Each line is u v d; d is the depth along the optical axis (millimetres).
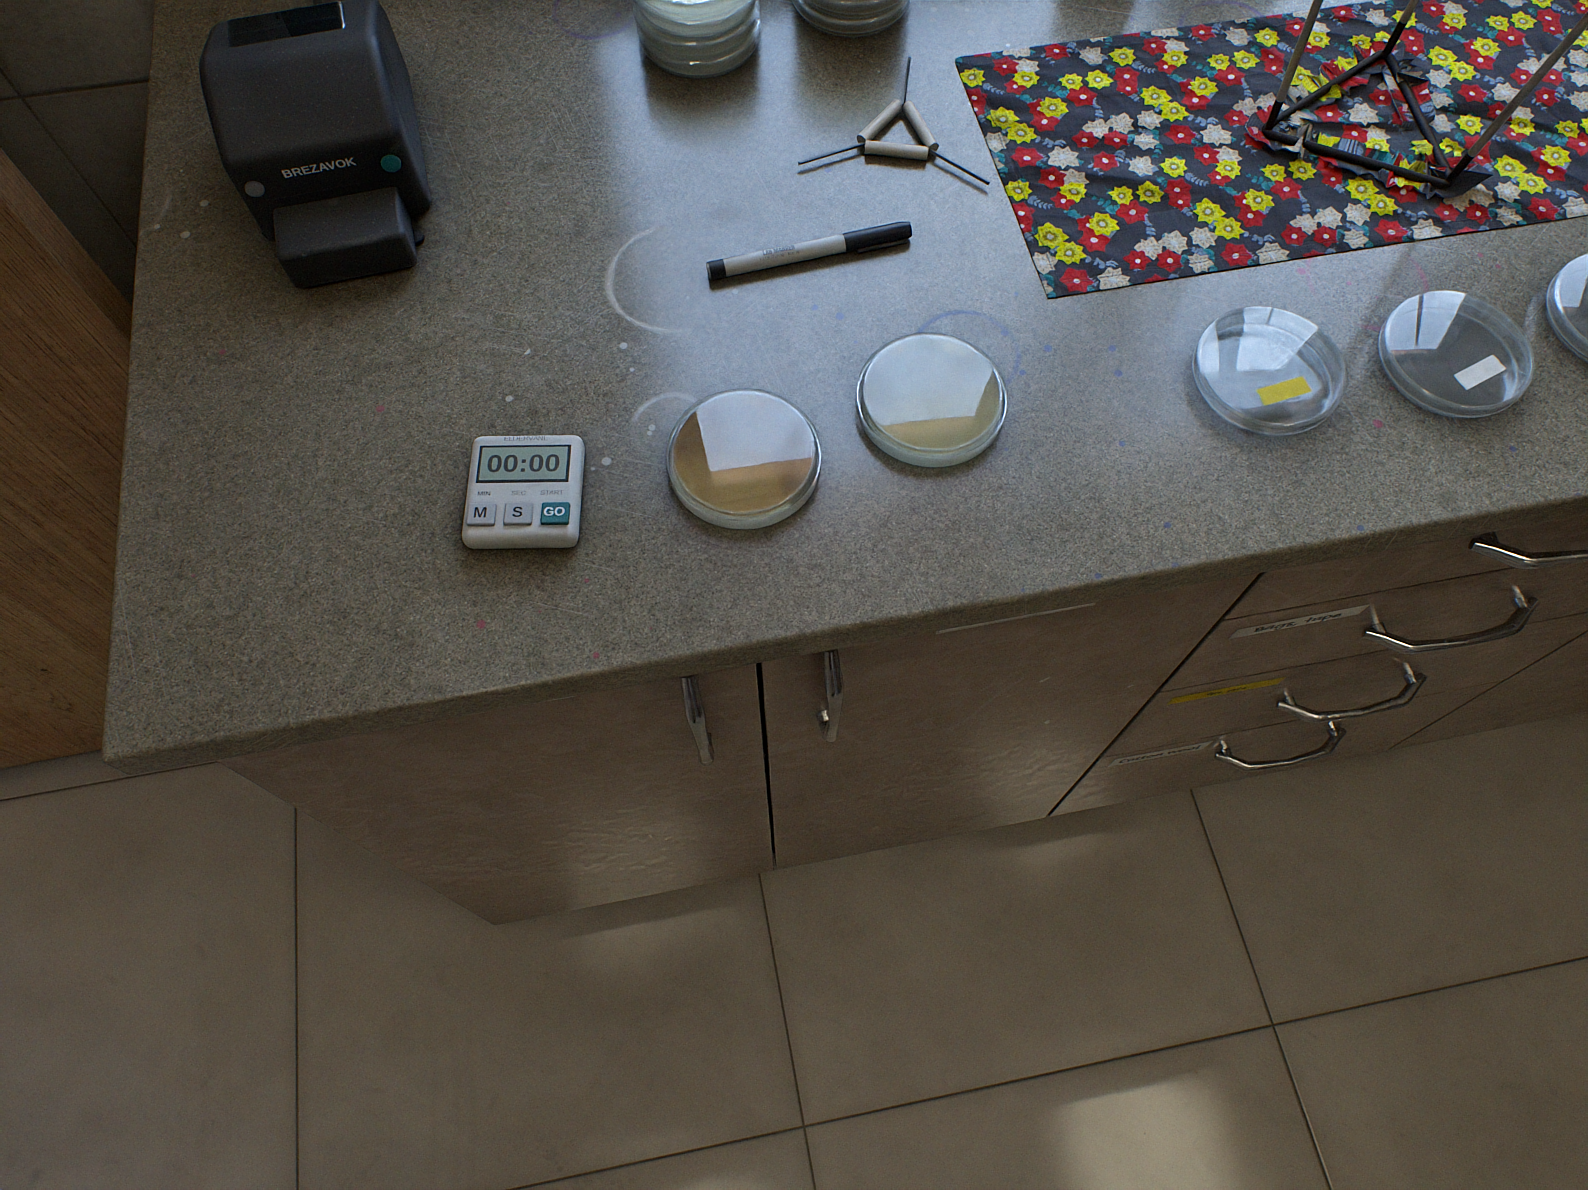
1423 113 779
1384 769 1511
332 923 1419
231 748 598
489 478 634
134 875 1443
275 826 1470
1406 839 1471
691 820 1054
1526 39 814
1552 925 1426
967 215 742
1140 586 642
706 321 704
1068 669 857
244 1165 1303
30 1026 1365
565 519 621
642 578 627
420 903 1430
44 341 828
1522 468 661
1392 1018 1377
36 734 1421
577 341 697
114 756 583
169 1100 1331
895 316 706
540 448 643
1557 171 760
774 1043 1362
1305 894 1440
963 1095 1338
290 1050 1355
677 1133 1319
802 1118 1327
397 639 611
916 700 853
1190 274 720
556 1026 1368
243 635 612
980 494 652
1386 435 670
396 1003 1379
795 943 1411
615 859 1139
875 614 619
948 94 789
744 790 993
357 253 693
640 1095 1336
